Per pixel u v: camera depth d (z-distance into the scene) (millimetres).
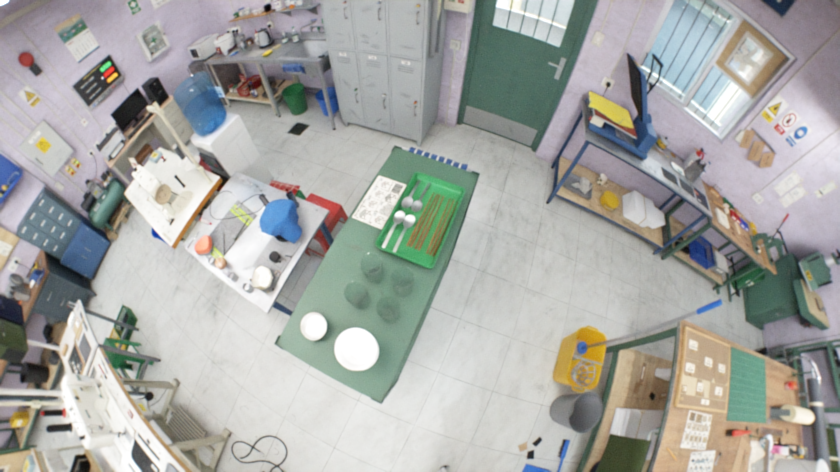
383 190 1016
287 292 1851
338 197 2262
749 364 675
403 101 2141
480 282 1926
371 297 821
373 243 910
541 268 1981
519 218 2196
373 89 2138
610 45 1287
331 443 1350
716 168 1362
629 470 634
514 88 2132
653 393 1241
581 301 1843
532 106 2201
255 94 2703
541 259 2018
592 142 1527
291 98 2584
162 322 1618
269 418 1390
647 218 1867
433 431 1422
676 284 1871
